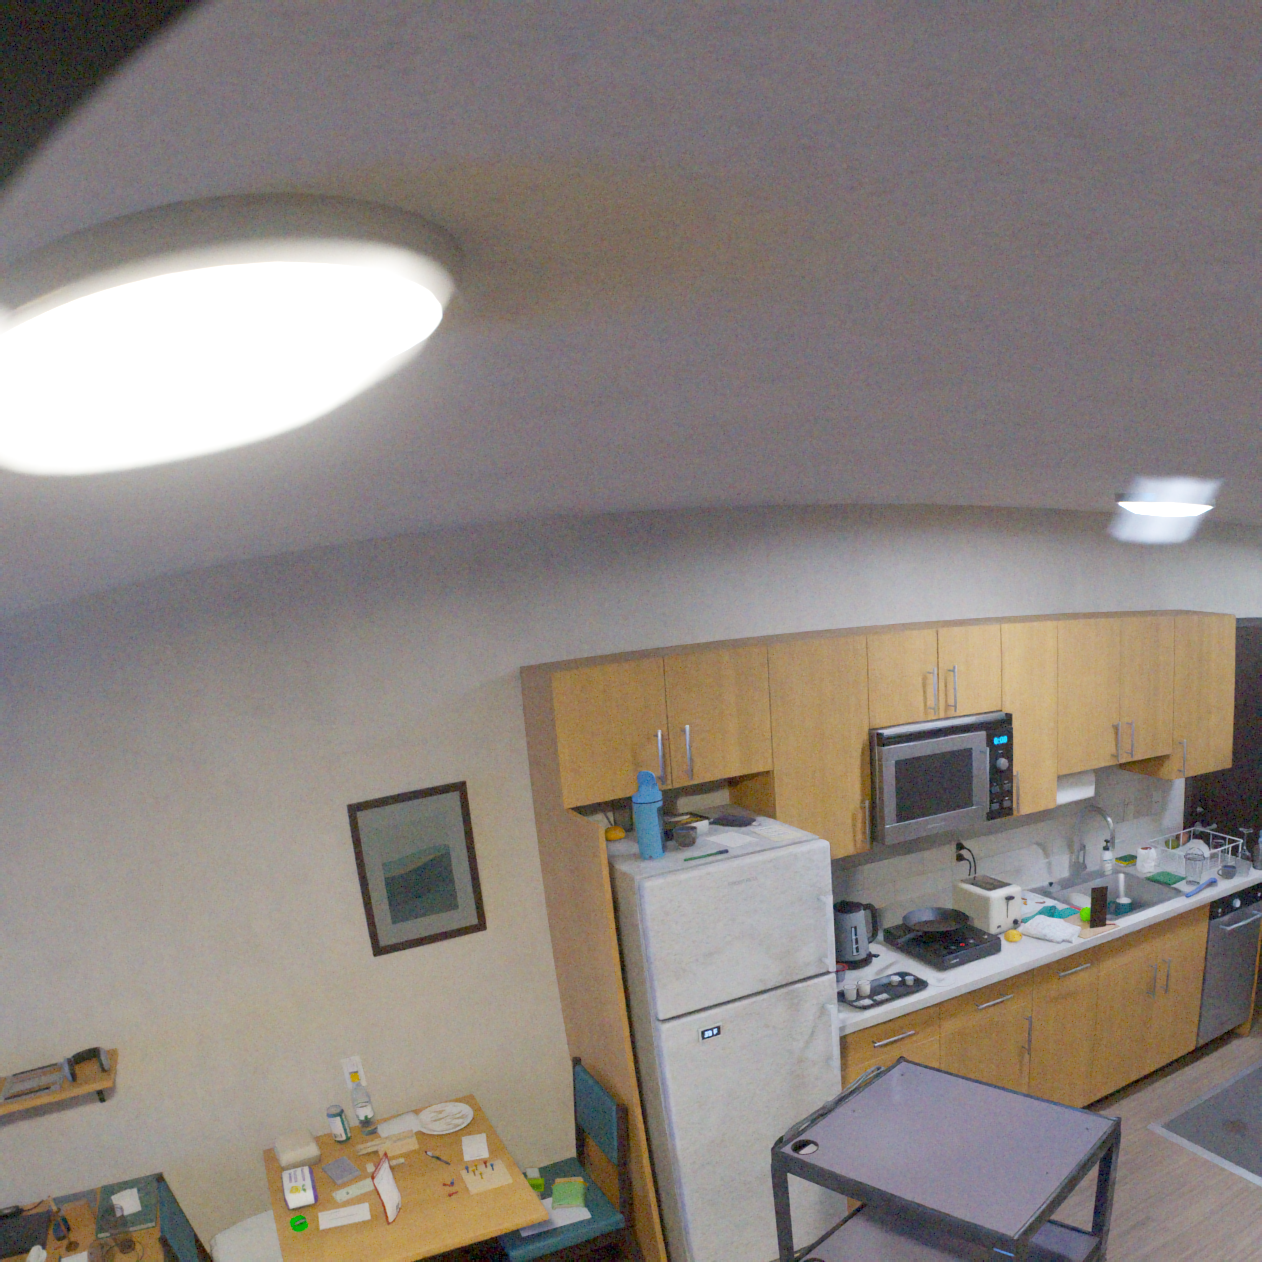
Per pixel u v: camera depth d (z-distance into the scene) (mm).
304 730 2690
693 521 3254
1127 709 4212
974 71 256
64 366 275
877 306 625
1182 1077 4639
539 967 3342
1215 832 5351
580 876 2905
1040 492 2944
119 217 229
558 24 200
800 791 3379
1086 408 1120
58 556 1169
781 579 3503
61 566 1311
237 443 768
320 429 810
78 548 1159
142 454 679
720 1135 3098
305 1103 2937
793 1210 3351
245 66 166
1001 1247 2039
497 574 2923
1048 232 446
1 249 200
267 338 335
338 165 263
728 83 261
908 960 3827
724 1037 3018
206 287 280
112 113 155
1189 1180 3843
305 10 149
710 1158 3097
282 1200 2588
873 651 3404
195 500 1056
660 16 205
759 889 2962
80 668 2201
